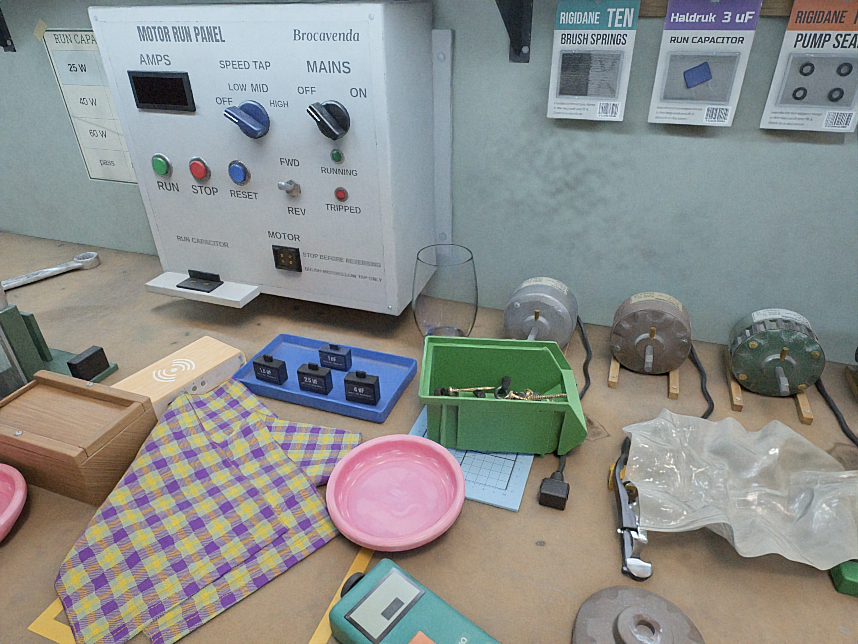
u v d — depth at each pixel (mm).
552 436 556
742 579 449
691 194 671
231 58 621
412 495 515
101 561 459
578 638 398
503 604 435
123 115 712
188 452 550
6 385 637
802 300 687
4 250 1064
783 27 565
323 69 591
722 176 650
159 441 551
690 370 695
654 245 716
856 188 611
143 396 562
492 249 797
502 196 753
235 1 747
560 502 506
